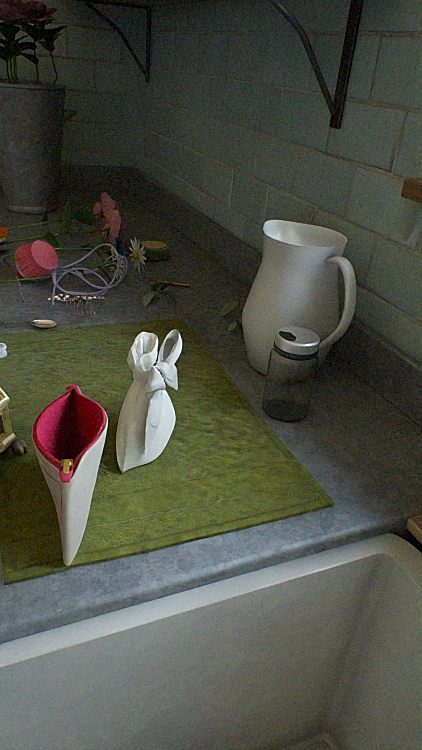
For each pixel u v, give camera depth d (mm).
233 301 942
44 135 1304
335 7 772
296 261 683
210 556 485
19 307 903
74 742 481
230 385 734
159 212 1492
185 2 1197
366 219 765
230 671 524
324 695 624
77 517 449
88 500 472
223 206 1175
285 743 644
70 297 941
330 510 548
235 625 491
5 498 520
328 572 508
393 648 537
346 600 544
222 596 468
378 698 569
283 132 930
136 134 1663
